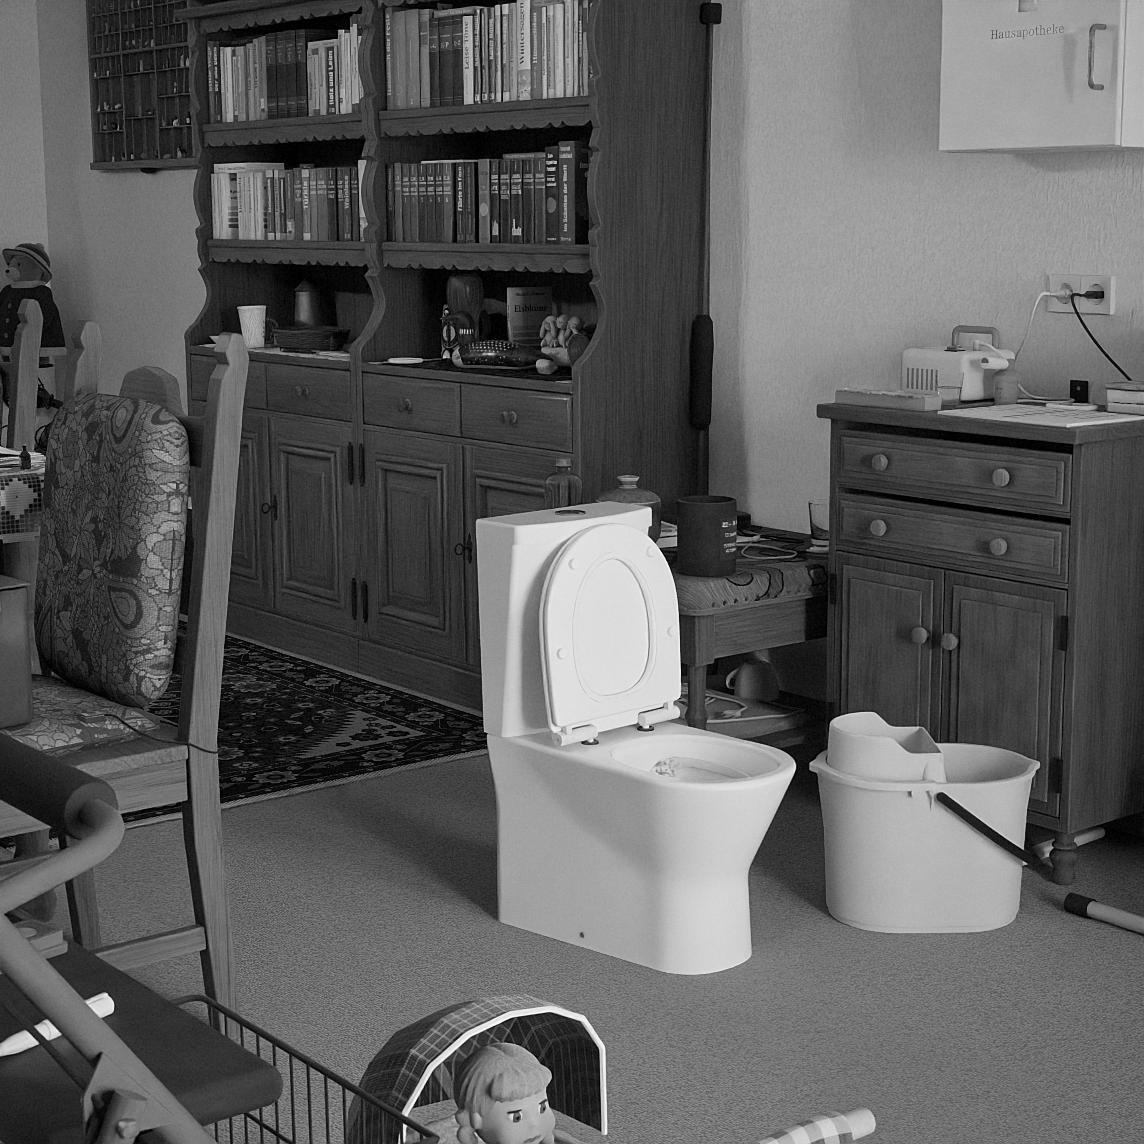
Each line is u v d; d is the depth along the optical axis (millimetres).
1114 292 3725
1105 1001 3016
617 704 3271
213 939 2844
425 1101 2018
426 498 4856
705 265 4510
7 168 7100
